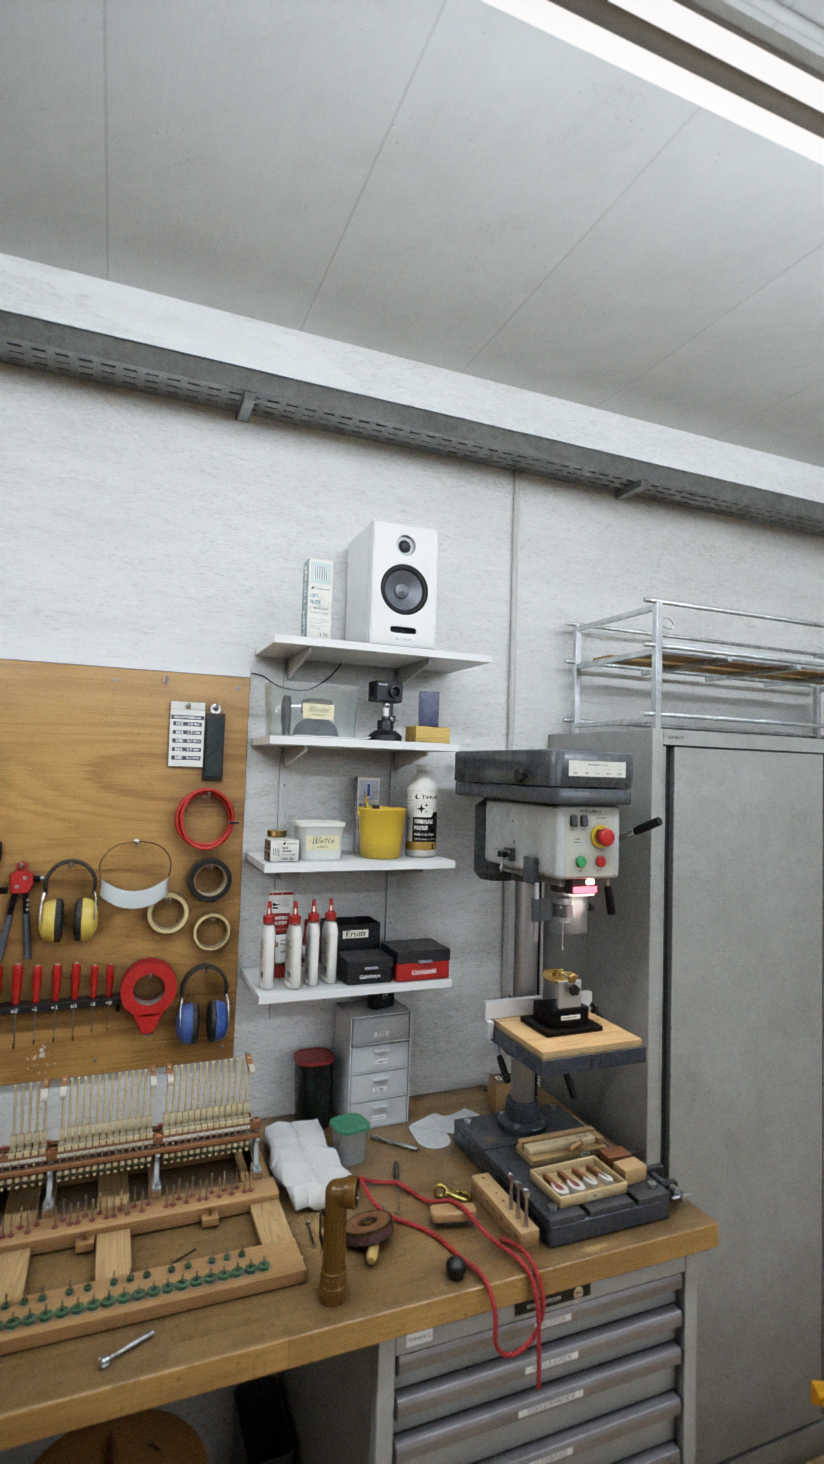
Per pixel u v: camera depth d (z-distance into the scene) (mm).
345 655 1903
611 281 1810
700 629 2577
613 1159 1625
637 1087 1853
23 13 1203
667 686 2511
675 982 1872
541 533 2340
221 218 1642
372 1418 1284
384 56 1256
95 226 1679
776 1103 1987
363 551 1916
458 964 2172
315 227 1660
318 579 1813
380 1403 1271
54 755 1763
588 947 2069
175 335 1928
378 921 2081
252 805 1958
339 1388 1455
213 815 1899
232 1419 1880
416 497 2177
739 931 1960
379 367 2147
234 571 1964
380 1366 1273
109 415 1858
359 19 1196
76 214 1644
